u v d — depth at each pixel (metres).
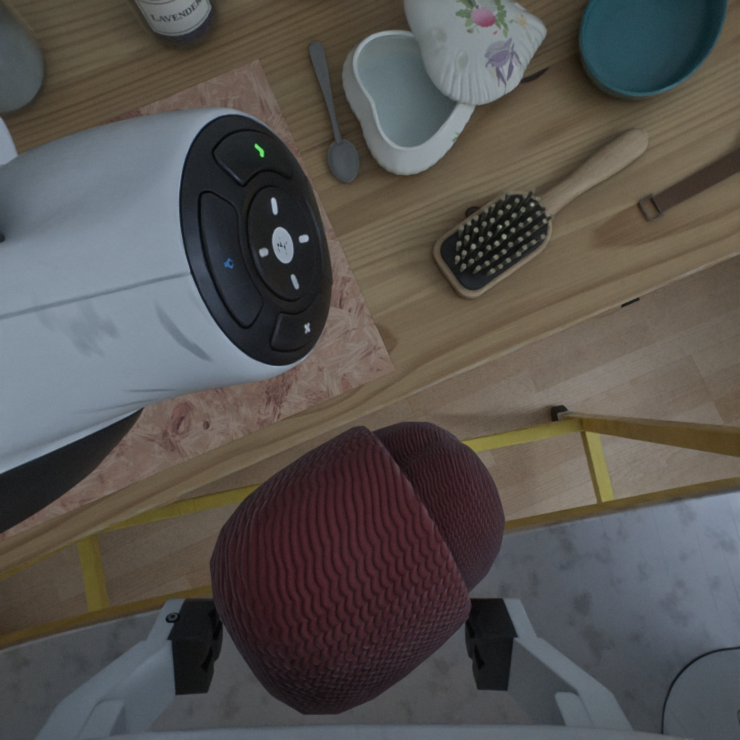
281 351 0.153
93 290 0.116
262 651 0.122
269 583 0.123
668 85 0.463
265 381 0.480
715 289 1.365
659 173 0.486
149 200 0.120
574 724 0.115
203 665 0.140
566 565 0.447
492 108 0.489
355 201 0.486
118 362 0.124
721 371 1.357
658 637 0.445
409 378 0.480
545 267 0.483
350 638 0.124
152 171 0.122
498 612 0.148
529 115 0.489
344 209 0.486
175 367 0.132
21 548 0.476
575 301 0.482
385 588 0.127
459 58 0.428
